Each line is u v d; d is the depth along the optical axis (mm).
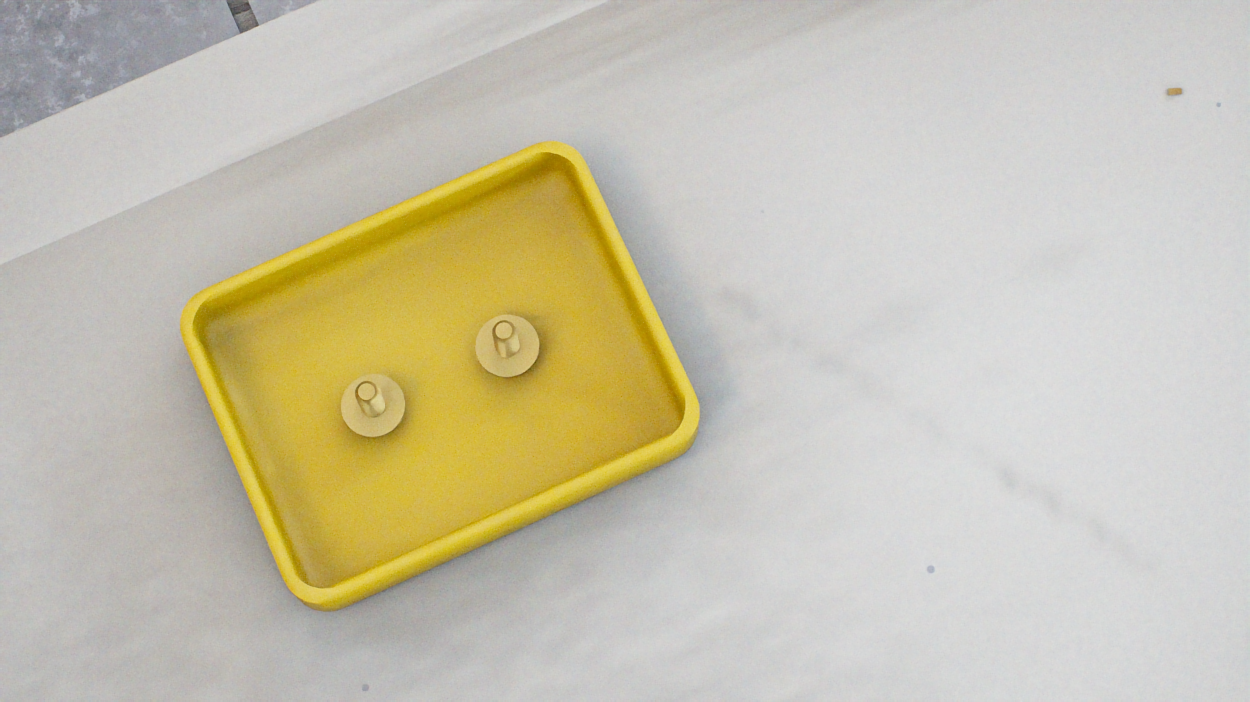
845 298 524
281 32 541
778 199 530
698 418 503
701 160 532
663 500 514
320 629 508
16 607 511
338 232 513
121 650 508
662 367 513
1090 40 538
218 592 511
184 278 528
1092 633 506
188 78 539
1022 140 532
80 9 1457
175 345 524
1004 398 518
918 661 505
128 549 513
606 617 508
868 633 507
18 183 534
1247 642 505
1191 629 506
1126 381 519
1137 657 504
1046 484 514
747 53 538
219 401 504
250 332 521
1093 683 503
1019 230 527
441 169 533
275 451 515
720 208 530
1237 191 529
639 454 500
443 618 509
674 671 505
